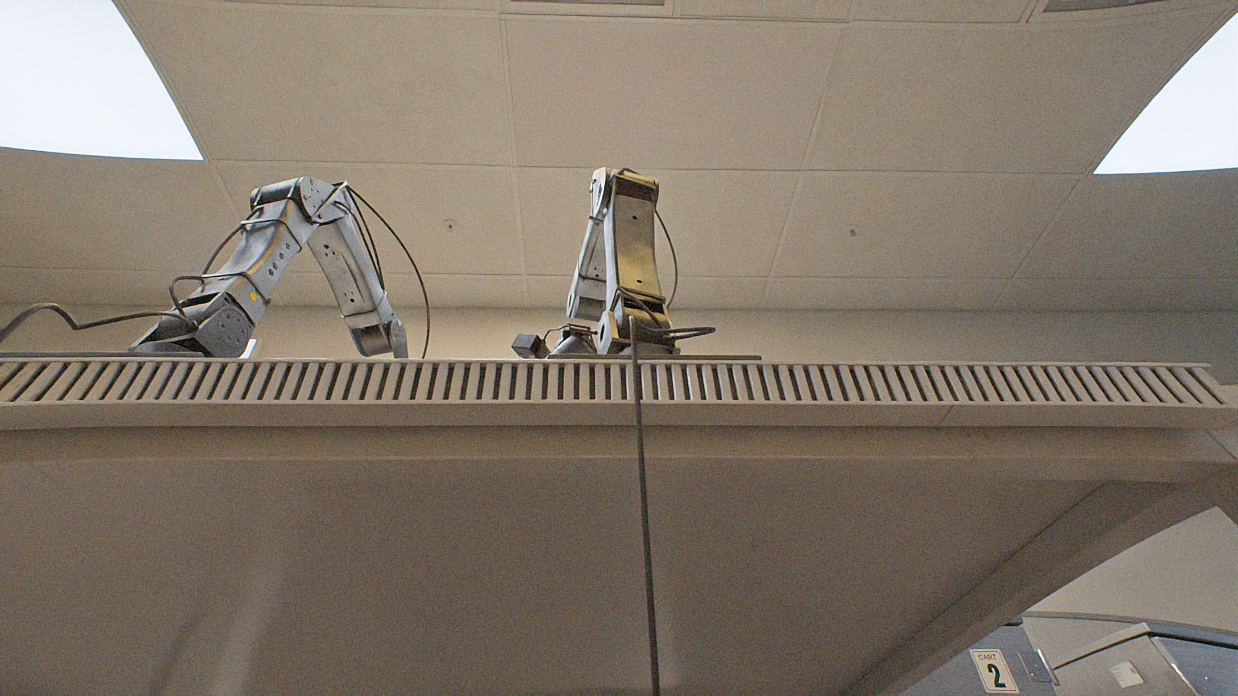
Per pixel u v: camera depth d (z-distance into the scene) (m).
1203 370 0.539
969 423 0.524
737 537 0.713
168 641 0.908
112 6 2.178
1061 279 3.235
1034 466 0.534
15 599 0.753
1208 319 3.408
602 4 2.187
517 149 2.593
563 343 1.080
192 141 2.529
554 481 0.610
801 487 0.631
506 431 0.518
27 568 0.700
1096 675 1.813
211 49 2.274
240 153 2.581
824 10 2.233
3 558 0.678
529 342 1.114
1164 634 1.658
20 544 0.660
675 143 2.592
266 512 0.638
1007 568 0.778
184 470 0.502
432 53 2.304
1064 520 0.688
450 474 0.519
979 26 2.286
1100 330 3.330
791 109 2.499
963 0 2.223
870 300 3.315
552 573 0.774
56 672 0.943
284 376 0.500
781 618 0.917
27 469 0.491
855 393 0.508
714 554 0.746
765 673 1.133
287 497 0.617
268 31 2.231
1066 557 0.686
